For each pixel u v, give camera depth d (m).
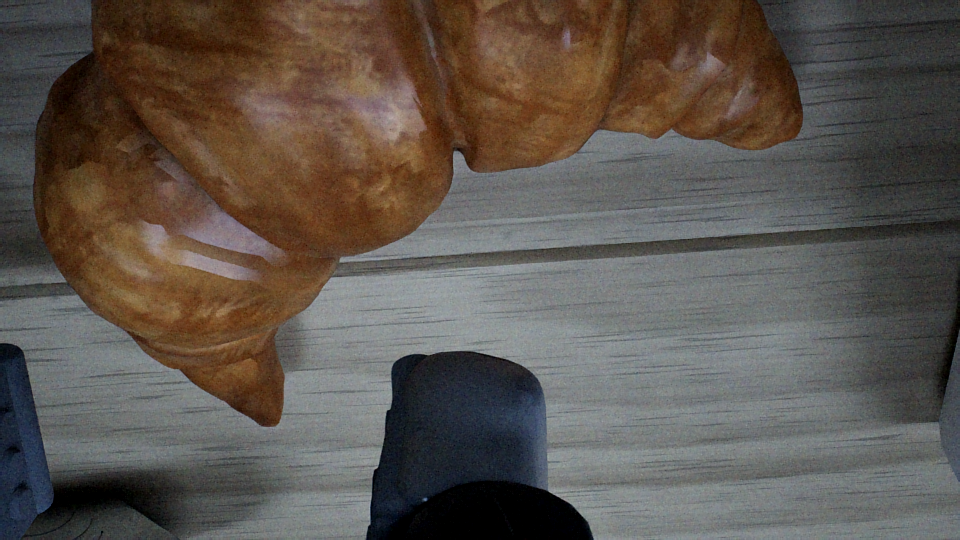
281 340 0.236
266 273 0.175
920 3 0.193
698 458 0.252
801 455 0.251
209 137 0.152
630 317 0.231
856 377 0.239
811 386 0.240
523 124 0.157
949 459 0.228
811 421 0.246
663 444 0.250
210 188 0.159
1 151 0.212
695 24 0.167
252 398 0.220
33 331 0.235
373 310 0.231
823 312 0.230
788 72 0.181
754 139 0.184
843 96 0.203
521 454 0.085
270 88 0.146
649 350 0.236
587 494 0.259
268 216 0.161
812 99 0.204
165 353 0.200
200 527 0.267
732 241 0.222
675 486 0.257
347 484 0.258
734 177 0.213
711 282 0.226
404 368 0.095
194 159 0.157
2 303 0.231
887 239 0.220
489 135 0.160
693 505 0.260
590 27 0.149
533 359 0.237
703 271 0.224
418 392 0.090
